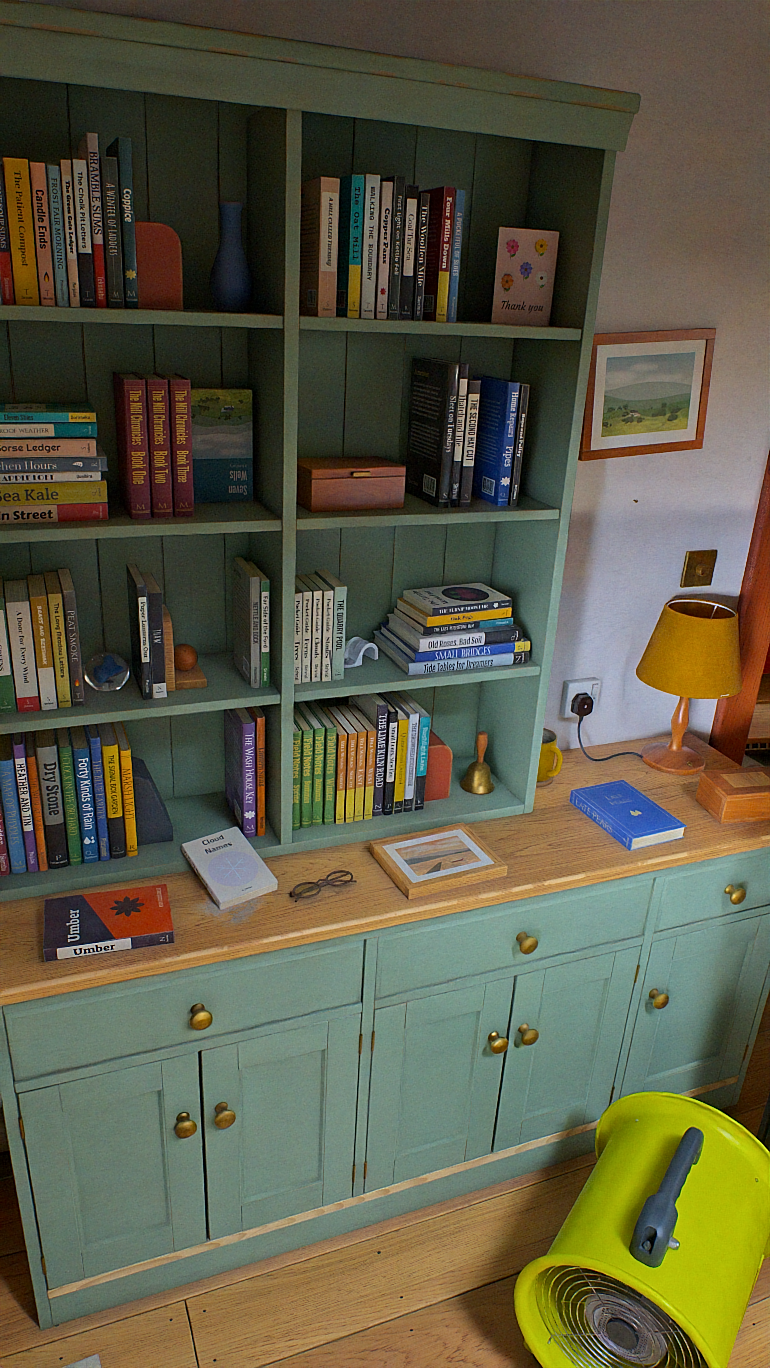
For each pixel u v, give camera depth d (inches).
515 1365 64.10
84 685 61.15
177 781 70.86
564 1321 62.51
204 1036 59.76
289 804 64.83
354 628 71.41
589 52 61.54
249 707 64.96
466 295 64.52
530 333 58.05
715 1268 56.79
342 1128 67.86
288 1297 67.87
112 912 57.63
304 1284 68.85
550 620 66.98
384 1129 69.62
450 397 59.24
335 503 59.38
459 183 61.38
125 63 44.36
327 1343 65.18
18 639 55.03
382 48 56.90
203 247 57.20
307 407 63.47
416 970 64.36
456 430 60.38
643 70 63.34
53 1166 59.25
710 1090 84.21
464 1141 73.77
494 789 74.99
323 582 63.16
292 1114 65.85
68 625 55.91
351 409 64.66
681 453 76.85
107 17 43.04
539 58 60.53
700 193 68.46
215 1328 65.50
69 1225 61.73
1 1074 55.05
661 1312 56.77
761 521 82.00
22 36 42.28
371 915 60.28
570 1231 59.96
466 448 61.02
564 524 64.26
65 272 48.59
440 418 60.35
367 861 66.06
